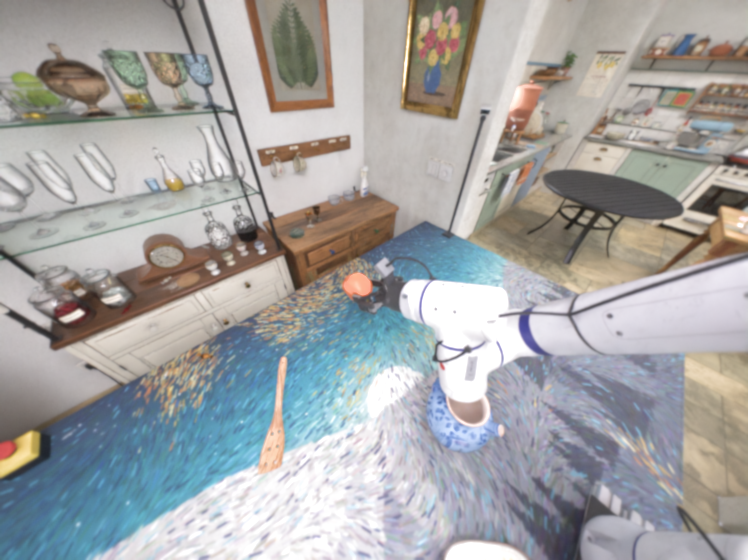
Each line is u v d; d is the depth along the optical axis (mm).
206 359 806
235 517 535
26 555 485
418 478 596
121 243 1125
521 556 492
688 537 368
